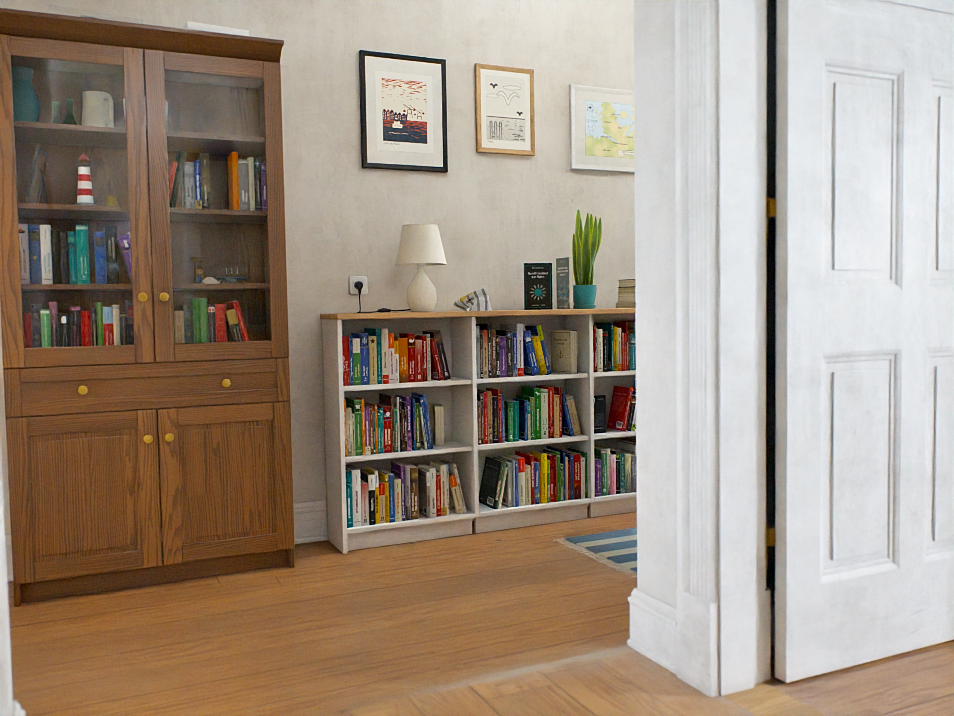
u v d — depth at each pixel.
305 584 3.123
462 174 3.941
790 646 2.227
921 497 2.410
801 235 2.182
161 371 3.081
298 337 3.657
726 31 2.092
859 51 2.238
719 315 2.126
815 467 2.237
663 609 2.363
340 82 3.685
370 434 3.579
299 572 3.268
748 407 2.172
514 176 4.052
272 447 3.263
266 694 2.229
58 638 2.641
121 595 3.036
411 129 3.813
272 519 3.275
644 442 2.435
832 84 2.222
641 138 2.392
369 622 2.731
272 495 3.271
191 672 2.374
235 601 2.952
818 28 2.175
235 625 2.725
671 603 2.350
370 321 3.755
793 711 2.087
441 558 3.420
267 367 3.237
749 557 2.195
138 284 3.035
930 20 2.357
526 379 3.847
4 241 2.856
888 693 2.174
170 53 3.046
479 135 3.946
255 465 3.235
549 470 3.929
